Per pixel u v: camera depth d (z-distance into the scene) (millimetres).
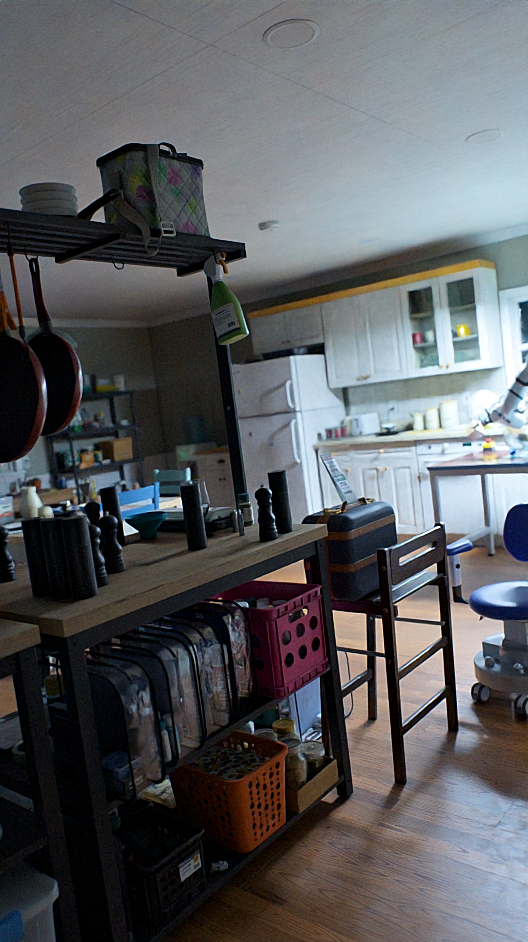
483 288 5513
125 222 2053
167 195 2082
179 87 2489
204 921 1849
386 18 2198
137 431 7623
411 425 6365
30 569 1747
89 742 1566
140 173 2009
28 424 1879
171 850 1849
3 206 3539
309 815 2263
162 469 8402
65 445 7395
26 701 1480
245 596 2414
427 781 2373
